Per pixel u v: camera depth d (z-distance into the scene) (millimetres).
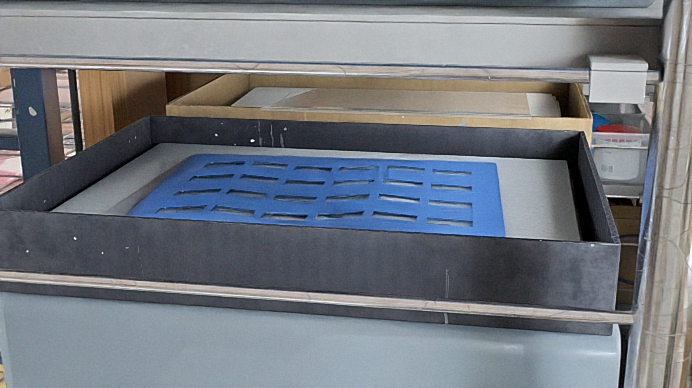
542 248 407
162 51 378
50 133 812
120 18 377
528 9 375
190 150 644
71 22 382
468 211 501
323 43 365
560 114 802
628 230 1967
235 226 431
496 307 367
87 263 451
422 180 560
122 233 443
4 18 387
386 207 508
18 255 457
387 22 358
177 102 723
